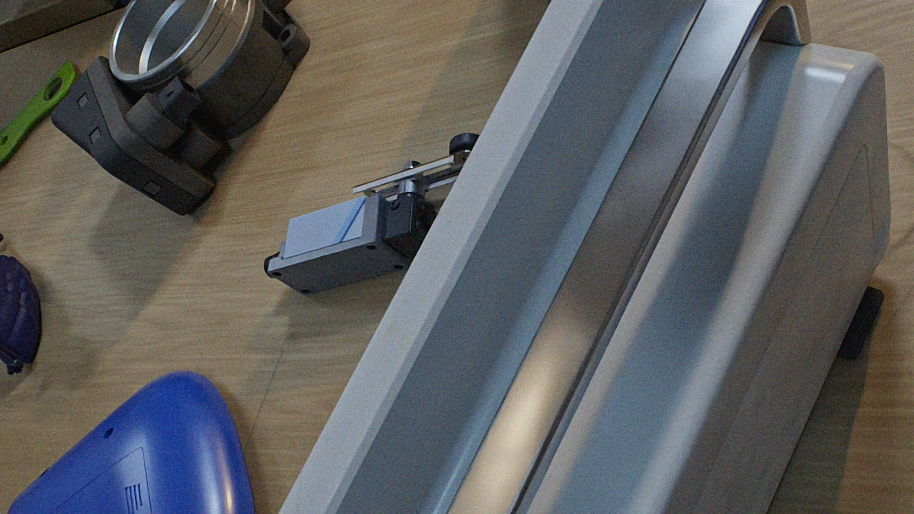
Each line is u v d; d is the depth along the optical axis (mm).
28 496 435
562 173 202
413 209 392
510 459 172
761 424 231
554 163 198
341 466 176
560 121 194
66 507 413
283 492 398
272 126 519
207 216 517
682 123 183
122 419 427
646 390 194
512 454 172
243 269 479
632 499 187
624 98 215
